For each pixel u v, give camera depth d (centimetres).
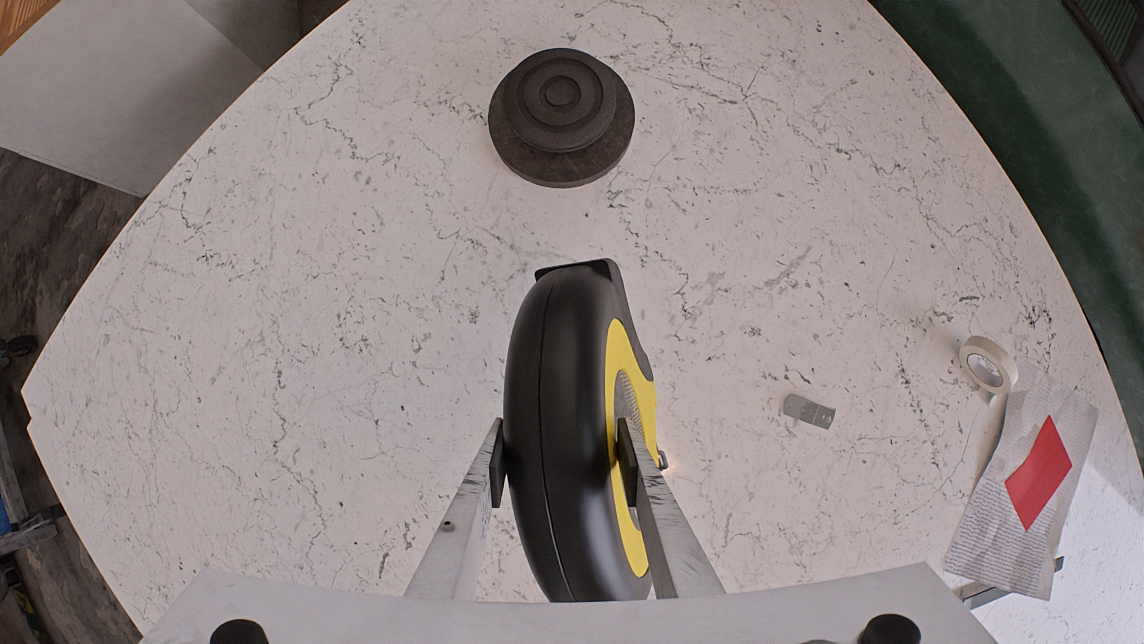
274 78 54.4
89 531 53.4
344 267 53.5
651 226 53.0
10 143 71.8
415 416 53.0
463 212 53.4
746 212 52.9
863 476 51.9
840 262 52.6
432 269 53.3
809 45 53.3
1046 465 51.1
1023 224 52.2
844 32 53.2
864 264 52.5
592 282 16.7
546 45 53.8
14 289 128.3
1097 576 50.3
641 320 52.8
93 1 55.8
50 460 53.9
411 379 53.1
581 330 14.8
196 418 53.5
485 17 54.0
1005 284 52.0
